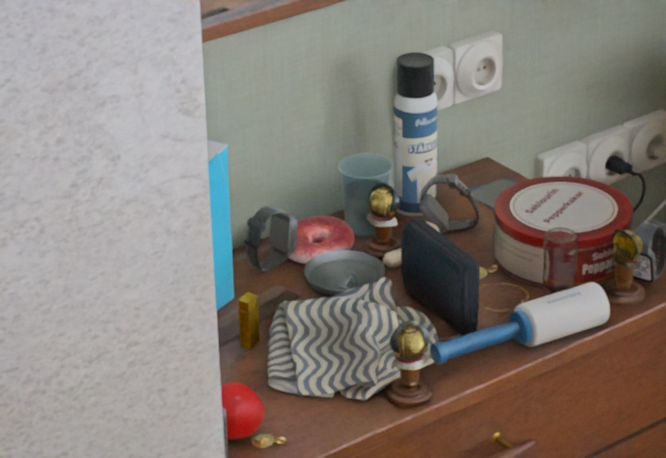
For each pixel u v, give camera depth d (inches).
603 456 95.81
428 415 86.03
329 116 100.20
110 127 62.52
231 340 91.29
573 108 110.99
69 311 64.44
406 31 101.07
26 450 65.64
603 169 112.63
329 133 100.66
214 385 69.64
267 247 98.99
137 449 68.64
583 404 93.18
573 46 109.00
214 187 90.64
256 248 95.54
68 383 65.60
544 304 89.56
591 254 93.69
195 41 63.20
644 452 97.77
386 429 84.75
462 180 104.90
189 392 69.05
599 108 112.31
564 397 92.09
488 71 104.74
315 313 91.33
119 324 65.93
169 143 64.20
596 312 90.28
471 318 90.46
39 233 62.48
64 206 62.65
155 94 63.08
